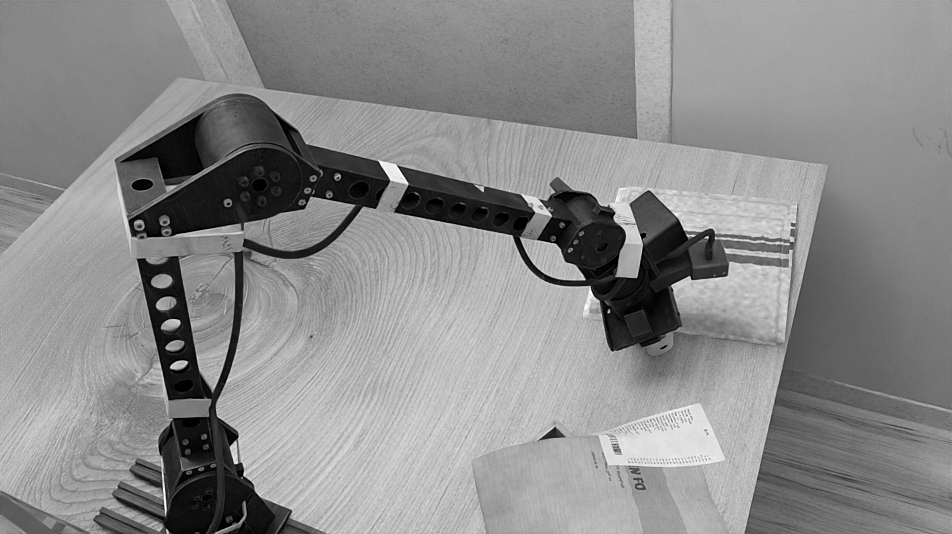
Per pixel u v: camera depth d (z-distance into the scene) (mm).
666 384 1023
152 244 604
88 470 1104
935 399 1587
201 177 590
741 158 1264
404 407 1074
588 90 1499
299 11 1678
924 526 1521
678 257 938
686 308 1074
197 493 825
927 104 1140
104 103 2137
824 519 1564
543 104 1574
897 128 1188
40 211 2722
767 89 1235
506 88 1586
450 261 1236
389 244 1286
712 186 1236
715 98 1288
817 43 1144
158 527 1024
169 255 616
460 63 1589
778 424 1713
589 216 852
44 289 1372
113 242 1420
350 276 1255
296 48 1769
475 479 960
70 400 1194
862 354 1582
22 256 1443
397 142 1456
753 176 1234
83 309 1320
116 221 1458
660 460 938
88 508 1063
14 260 1439
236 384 1155
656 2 1198
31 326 1317
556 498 900
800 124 1255
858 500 1576
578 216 857
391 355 1137
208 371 1181
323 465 1039
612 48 1406
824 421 1697
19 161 2656
